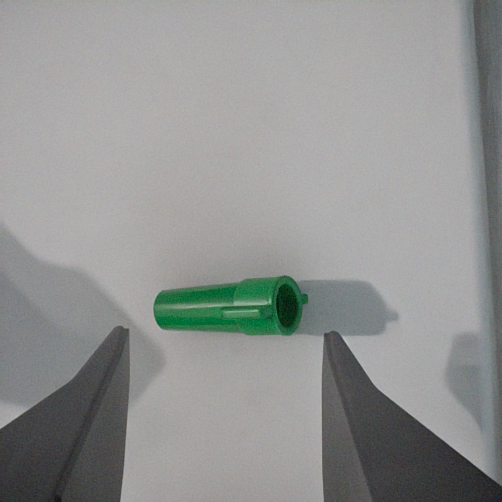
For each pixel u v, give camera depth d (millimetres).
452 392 278
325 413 233
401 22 272
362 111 277
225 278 290
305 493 291
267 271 287
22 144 301
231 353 292
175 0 286
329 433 226
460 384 278
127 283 297
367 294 281
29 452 188
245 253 288
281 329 270
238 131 285
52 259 302
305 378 288
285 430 290
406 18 272
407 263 278
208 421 295
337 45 277
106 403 213
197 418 296
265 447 292
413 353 280
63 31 295
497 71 513
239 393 292
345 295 283
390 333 281
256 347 290
